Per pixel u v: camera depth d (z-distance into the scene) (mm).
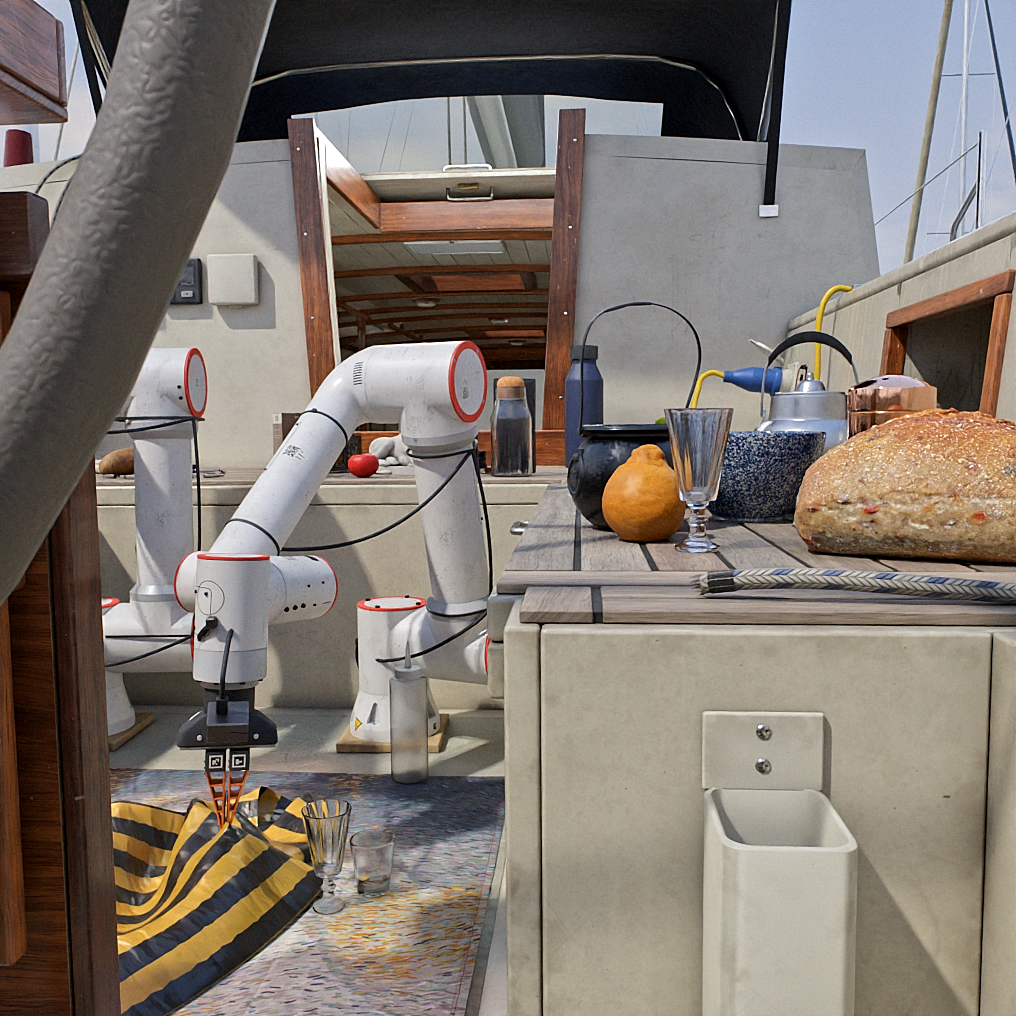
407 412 1364
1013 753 462
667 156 2262
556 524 946
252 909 969
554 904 513
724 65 2728
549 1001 518
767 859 425
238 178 2345
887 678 489
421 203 3004
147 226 210
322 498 1734
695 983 511
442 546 1426
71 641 589
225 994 873
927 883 497
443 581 1446
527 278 4113
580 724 504
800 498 707
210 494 1750
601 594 561
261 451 2400
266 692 1775
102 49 2243
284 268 2355
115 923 639
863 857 498
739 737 493
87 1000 608
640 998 514
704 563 675
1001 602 513
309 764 1467
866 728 492
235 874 992
